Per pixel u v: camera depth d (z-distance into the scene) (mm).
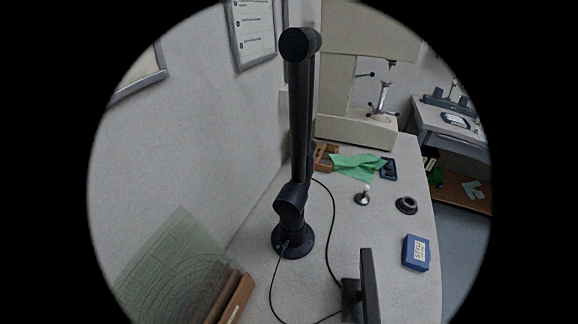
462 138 1030
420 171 827
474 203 1480
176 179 352
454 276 1228
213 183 463
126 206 265
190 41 282
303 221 507
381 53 644
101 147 205
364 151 950
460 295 1112
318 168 837
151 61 225
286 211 440
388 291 475
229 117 453
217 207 503
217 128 424
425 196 715
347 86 801
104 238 234
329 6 583
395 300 457
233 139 493
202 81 342
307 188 477
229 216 572
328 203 708
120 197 252
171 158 328
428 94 1460
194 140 369
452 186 1647
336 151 890
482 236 1433
